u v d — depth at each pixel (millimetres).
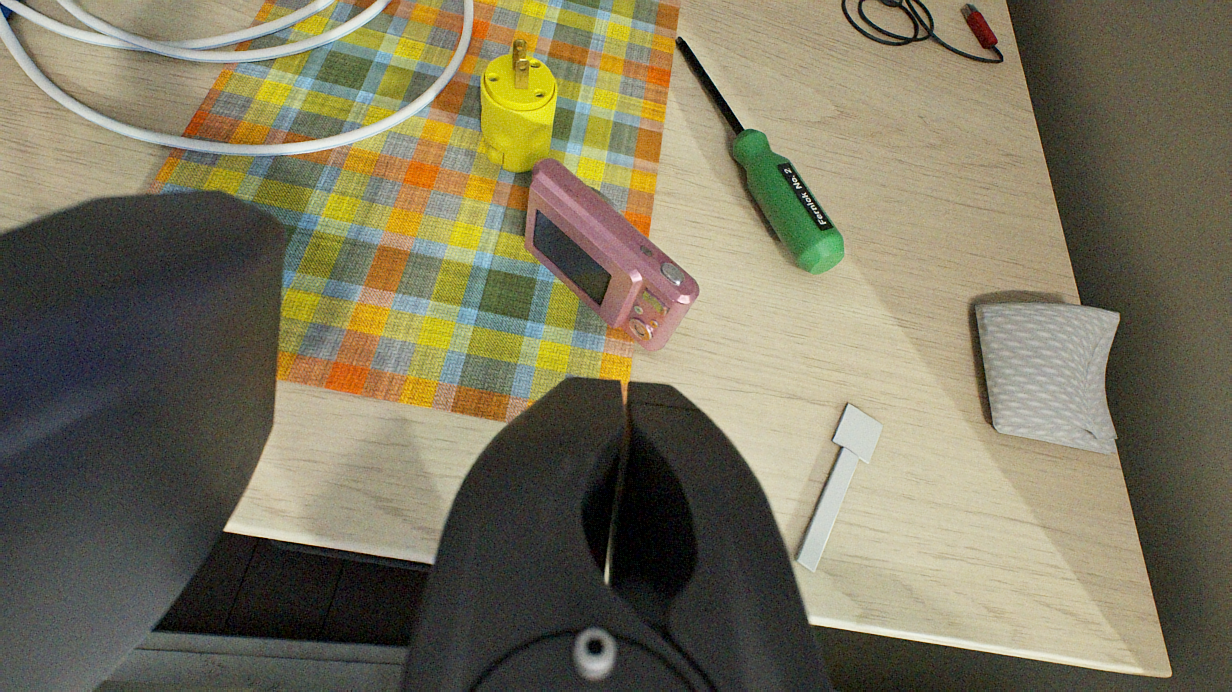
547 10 401
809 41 445
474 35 379
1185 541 327
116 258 80
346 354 277
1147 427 359
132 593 102
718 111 395
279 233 115
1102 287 408
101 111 308
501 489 114
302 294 285
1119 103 425
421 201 320
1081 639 290
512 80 299
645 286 266
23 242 76
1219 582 308
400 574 900
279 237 114
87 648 97
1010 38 499
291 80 336
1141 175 397
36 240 77
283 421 262
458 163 335
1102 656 289
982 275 379
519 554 101
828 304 346
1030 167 434
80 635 94
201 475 108
